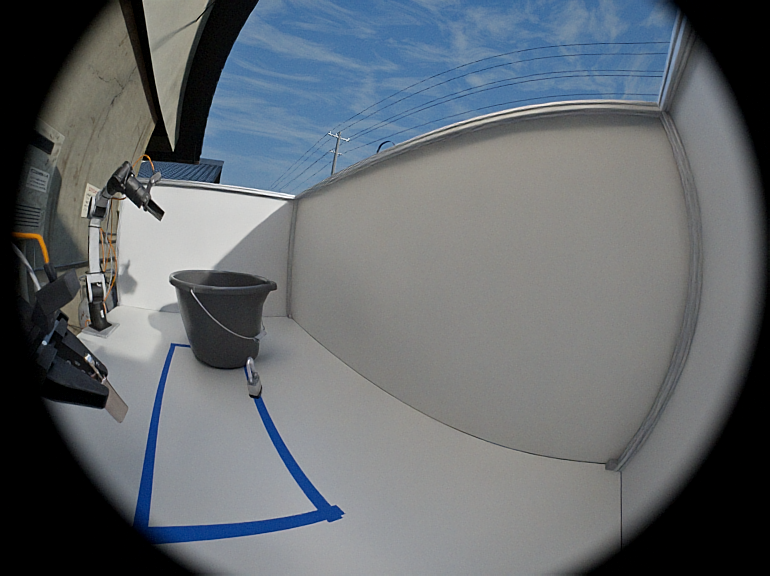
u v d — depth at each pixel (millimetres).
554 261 261
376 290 549
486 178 353
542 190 277
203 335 375
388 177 547
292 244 1047
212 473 89
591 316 204
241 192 869
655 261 120
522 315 291
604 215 197
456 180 400
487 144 349
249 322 478
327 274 747
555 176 258
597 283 203
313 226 870
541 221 279
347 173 675
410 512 121
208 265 773
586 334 204
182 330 514
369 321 562
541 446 192
